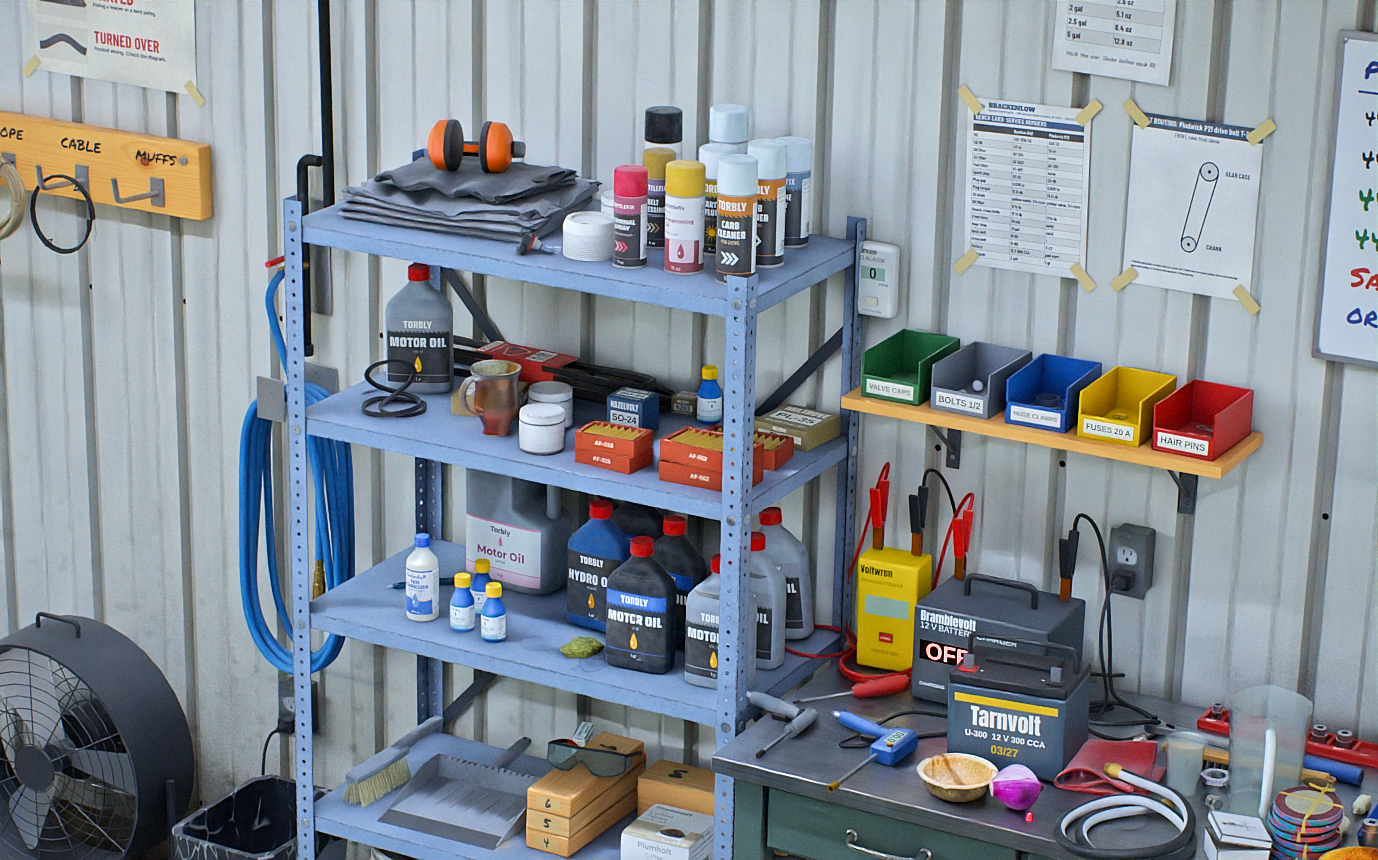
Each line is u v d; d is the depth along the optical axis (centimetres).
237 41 587.6
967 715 501.0
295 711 566.9
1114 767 495.9
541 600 567.1
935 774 497.9
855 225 533.9
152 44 597.1
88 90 607.9
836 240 534.5
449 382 560.6
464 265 522.8
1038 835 481.6
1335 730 518.5
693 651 530.2
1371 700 514.0
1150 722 514.0
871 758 502.2
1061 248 518.1
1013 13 511.1
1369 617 510.5
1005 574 540.3
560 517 568.6
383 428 542.9
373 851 582.9
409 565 553.7
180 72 595.7
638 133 551.3
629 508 558.9
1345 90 486.5
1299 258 499.1
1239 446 503.2
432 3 564.5
